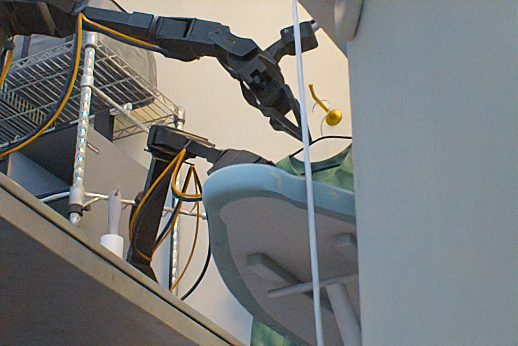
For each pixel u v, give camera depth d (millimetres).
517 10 473
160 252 2837
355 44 957
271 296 1354
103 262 1431
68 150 2673
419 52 682
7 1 1610
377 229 815
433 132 636
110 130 2732
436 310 610
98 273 1412
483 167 523
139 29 1595
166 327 1567
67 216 2555
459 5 580
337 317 1320
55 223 1341
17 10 1634
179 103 3051
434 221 625
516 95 472
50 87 2878
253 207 1203
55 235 1336
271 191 1166
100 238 2509
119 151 2683
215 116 2962
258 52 1554
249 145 2858
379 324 790
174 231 2783
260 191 1166
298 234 1267
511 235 472
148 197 1964
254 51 1549
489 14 520
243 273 1369
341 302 1314
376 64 843
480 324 516
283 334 1571
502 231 486
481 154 527
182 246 2811
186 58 1612
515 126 472
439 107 622
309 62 2889
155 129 1947
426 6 665
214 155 1780
